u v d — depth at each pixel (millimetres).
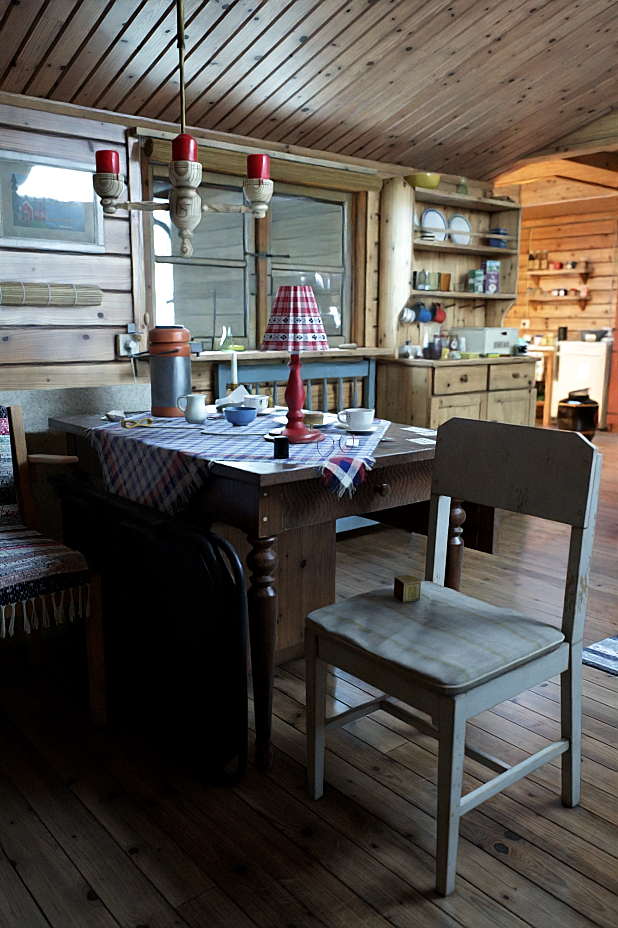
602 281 7899
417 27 2747
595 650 2495
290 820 1647
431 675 1361
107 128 2955
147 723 1956
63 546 1982
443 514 1851
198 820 1645
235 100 3021
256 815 1663
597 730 2017
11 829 1613
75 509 2211
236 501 1747
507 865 1516
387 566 3348
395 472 1943
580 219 8003
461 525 2237
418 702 1424
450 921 1373
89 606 1921
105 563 2093
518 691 1487
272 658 1777
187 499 1917
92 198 2950
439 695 1371
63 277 2933
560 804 1707
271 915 1384
